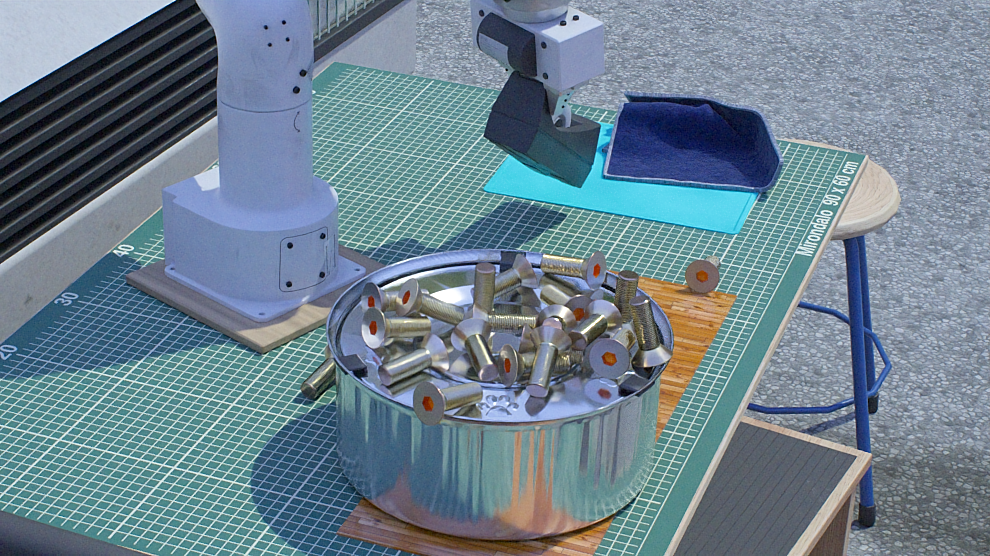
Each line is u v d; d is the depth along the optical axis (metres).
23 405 1.635
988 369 3.352
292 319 1.754
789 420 3.193
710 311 1.807
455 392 1.436
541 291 1.592
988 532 2.945
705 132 2.090
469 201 1.987
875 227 2.812
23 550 1.295
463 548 1.483
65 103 2.045
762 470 2.665
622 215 1.971
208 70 2.300
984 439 3.164
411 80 2.246
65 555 1.286
